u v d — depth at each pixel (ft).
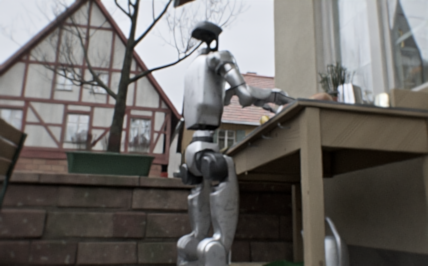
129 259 7.034
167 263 7.182
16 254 6.621
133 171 7.463
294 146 4.202
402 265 5.207
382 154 5.131
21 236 6.688
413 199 5.088
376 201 5.866
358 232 6.278
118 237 7.076
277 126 4.774
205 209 4.999
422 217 4.907
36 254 6.694
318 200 3.711
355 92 4.380
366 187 6.146
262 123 5.310
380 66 6.371
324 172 6.250
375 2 6.640
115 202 7.225
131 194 7.328
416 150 4.160
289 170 6.111
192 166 4.692
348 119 4.045
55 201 6.988
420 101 4.240
